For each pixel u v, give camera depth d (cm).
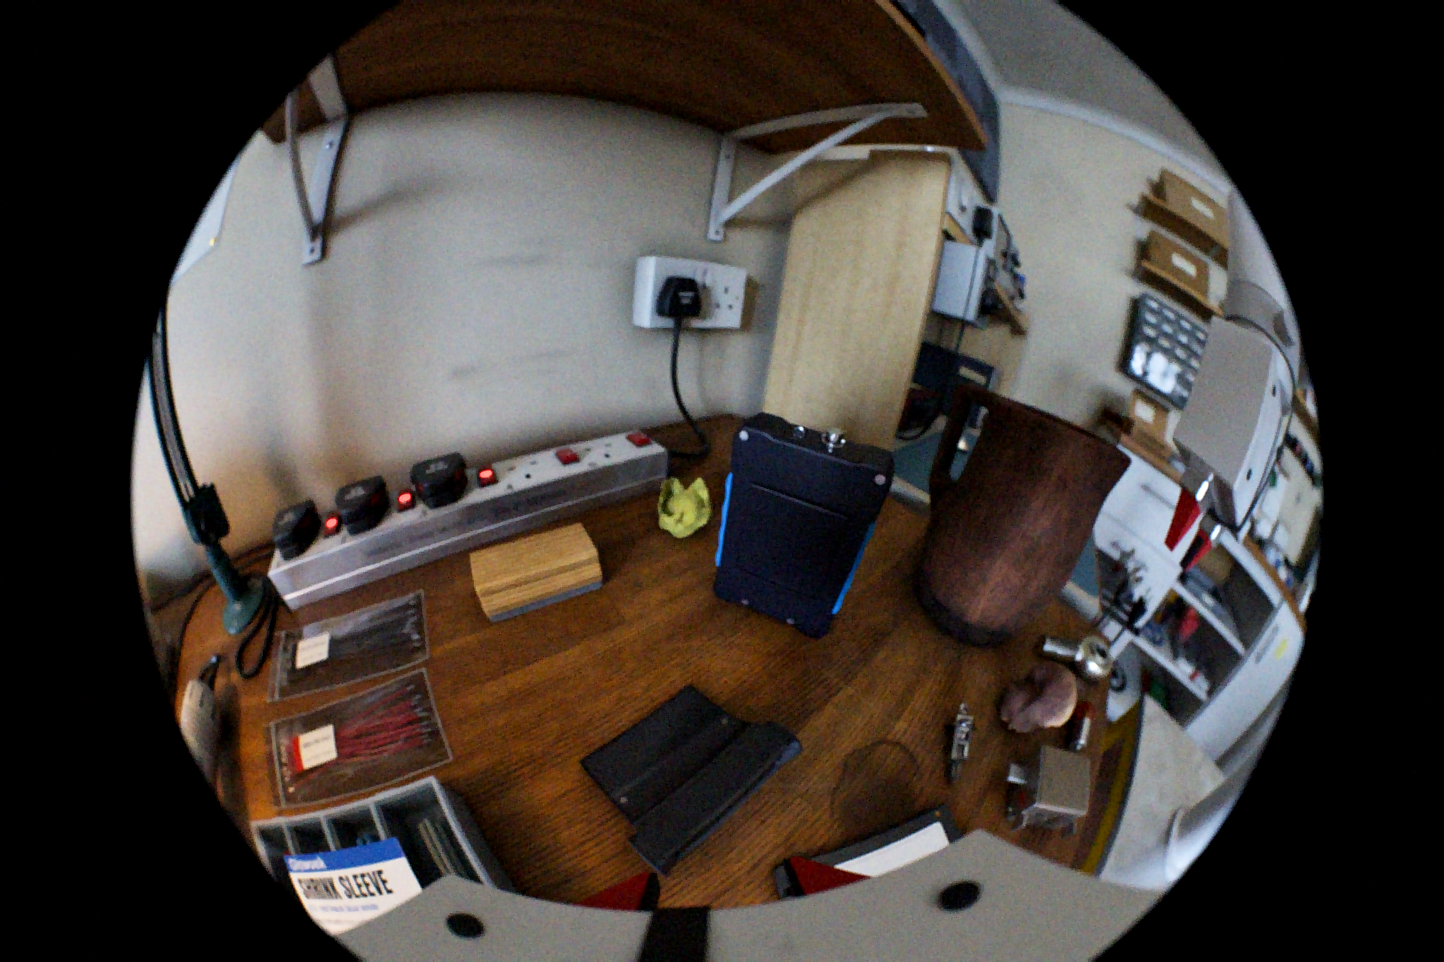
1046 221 82.8
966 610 22.0
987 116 61.3
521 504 27.7
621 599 24.7
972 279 33.4
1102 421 90.8
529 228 28.0
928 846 10.5
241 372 10.6
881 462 17.3
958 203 30.9
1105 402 91.9
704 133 32.1
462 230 23.4
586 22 8.4
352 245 15.7
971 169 74.6
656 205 35.2
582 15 7.4
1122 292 69.2
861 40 10.0
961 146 21.3
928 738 16.9
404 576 21.6
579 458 32.7
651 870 10.2
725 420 57.3
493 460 38.3
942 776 14.6
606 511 33.3
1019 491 18.1
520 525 28.5
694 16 9.4
